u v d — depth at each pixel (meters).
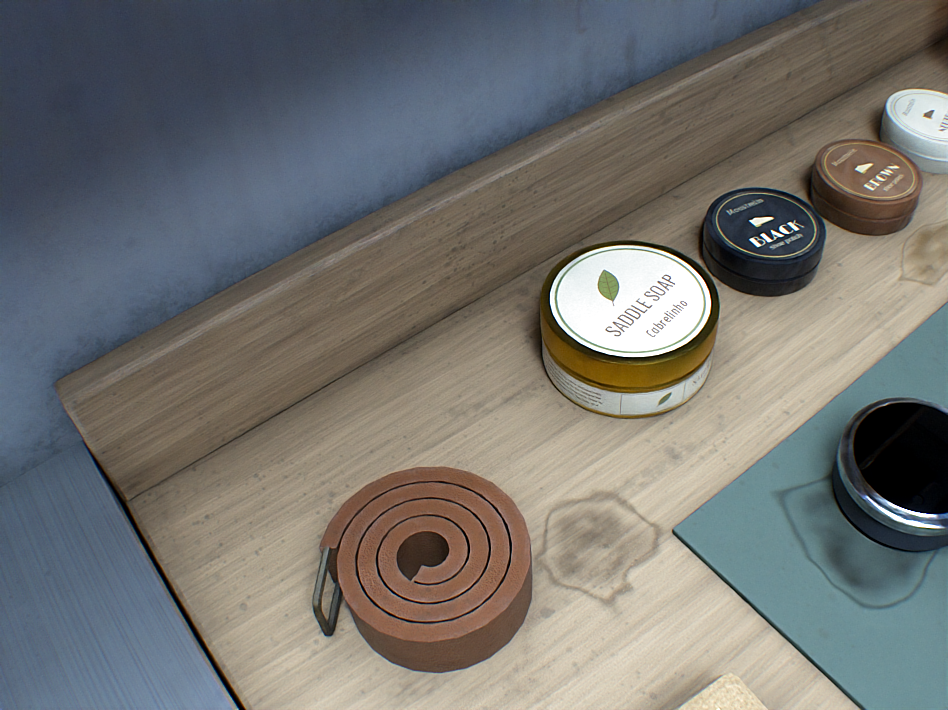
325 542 0.385
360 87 0.417
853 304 0.499
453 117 0.464
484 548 0.377
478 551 0.376
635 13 0.498
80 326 0.397
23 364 0.388
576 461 0.442
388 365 0.496
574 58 0.491
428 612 0.359
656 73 0.540
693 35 0.540
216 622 0.396
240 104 0.384
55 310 0.383
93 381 0.394
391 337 0.496
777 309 0.501
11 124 0.323
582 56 0.494
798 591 0.379
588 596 0.392
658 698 0.357
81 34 0.321
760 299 0.507
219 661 0.384
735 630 0.374
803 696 0.350
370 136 0.438
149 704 0.329
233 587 0.408
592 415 0.461
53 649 0.347
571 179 0.511
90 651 0.346
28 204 0.347
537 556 0.408
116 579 0.369
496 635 0.367
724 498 0.415
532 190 0.497
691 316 0.444
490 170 0.475
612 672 0.367
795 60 0.581
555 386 0.476
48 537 0.386
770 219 0.514
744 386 0.465
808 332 0.487
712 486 0.425
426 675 0.373
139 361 0.401
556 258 0.544
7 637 0.351
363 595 0.366
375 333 0.486
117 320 0.408
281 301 0.432
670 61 0.542
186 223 0.402
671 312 0.447
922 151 0.567
